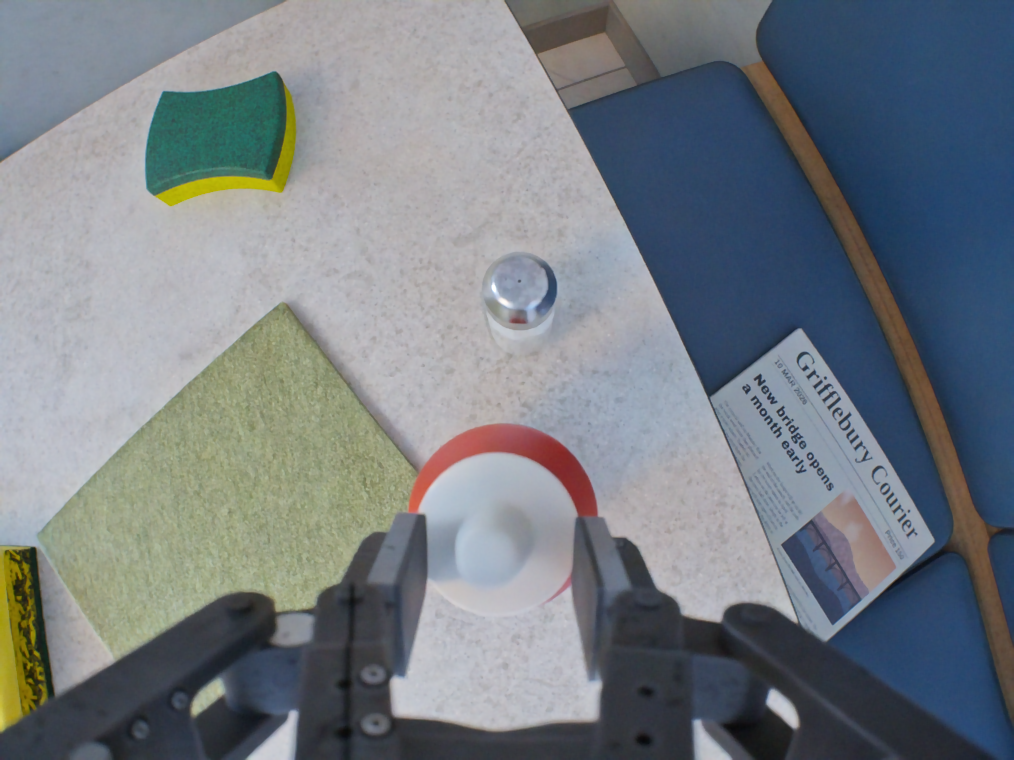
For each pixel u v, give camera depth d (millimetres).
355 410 316
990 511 526
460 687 304
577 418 318
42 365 333
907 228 518
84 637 313
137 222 340
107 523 313
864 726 66
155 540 312
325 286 331
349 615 95
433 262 330
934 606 567
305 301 330
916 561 580
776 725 92
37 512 322
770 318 611
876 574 566
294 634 96
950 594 568
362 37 349
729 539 308
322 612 95
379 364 325
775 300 612
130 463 317
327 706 66
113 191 344
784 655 84
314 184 338
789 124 686
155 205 341
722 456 313
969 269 459
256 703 92
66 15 607
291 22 353
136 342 332
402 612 109
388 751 60
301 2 354
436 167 337
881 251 573
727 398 593
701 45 851
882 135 497
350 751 59
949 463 633
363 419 315
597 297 325
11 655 281
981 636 562
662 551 309
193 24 730
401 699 305
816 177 677
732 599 305
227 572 308
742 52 759
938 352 540
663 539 310
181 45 756
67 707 64
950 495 628
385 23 349
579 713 301
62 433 327
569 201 332
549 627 307
